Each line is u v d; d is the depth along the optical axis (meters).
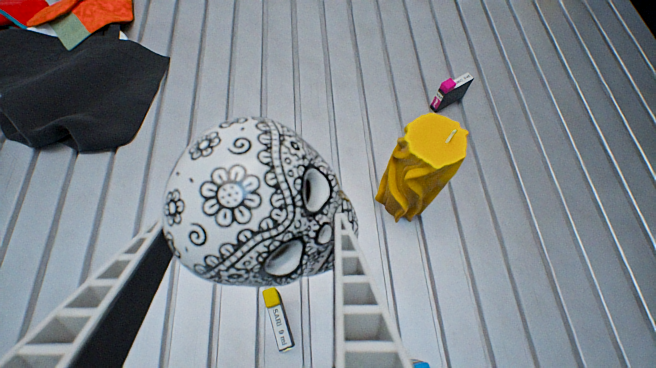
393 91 0.539
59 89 0.452
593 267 0.419
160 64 0.521
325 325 0.375
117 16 0.542
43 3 0.551
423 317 0.384
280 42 0.557
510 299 0.397
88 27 0.512
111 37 0.520
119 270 0.132
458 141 0.309
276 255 0.182
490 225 0.436
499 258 0.418
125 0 0.556
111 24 0.525
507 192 0.458
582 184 0.469
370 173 0.474
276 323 0.333
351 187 0.450
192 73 0.520
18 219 0.410
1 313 0.365
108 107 0.482
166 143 0.465
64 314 0.109
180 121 0.481
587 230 0.439
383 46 0.581
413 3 0.614
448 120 0.318
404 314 0.384
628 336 0.386
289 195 0.130
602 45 0.591
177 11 0.593
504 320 0.387
